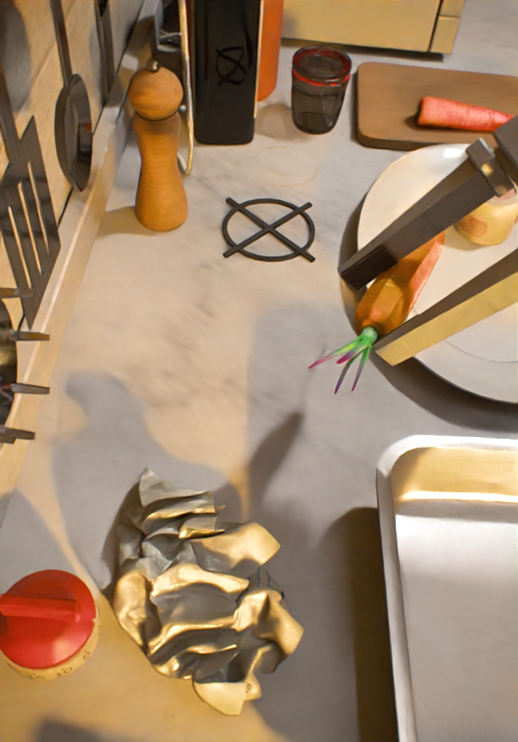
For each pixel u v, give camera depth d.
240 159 0.813
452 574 0.519
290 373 0.627
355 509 0.550
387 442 0.590
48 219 0.406
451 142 0.833
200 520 0.487
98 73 0.748
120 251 0.708
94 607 0.462
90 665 0.467
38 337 0.347
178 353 0.633
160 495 0.495
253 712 0.456
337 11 0.930
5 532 0.520
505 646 0.490
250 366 0.629
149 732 0.445
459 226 0.741
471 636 0.492
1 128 0.327
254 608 0.479
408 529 0.539
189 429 0.585
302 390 0.617
